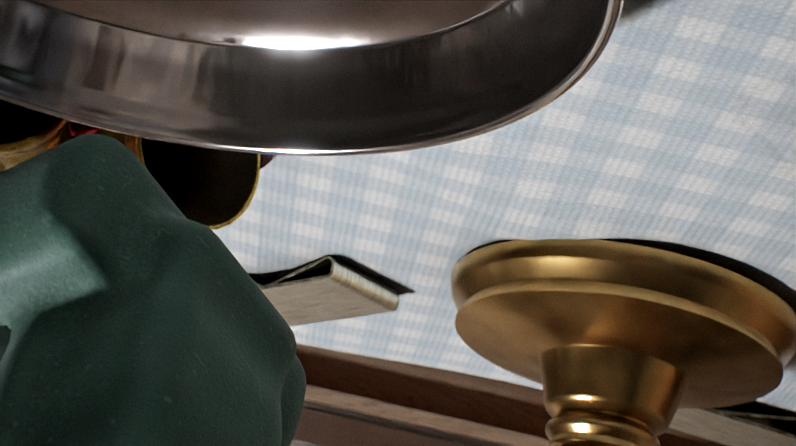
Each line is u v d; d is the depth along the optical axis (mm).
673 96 345
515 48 305
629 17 320
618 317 417
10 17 343
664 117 354
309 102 339
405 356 539
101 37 347
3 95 344
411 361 547
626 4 316
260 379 153
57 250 149
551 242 417
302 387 171
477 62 314
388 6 326
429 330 509
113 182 154
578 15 282
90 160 154
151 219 155
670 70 335
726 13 312
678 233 406
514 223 412
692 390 448
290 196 435
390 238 446
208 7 341
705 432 511
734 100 341
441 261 453
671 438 2325
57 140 367
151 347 142
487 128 312
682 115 351
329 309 485
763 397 495
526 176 389
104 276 150
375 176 412
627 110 354
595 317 419
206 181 387
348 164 409
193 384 142
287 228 455
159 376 140
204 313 149
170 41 347
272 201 441
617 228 407
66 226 149
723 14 312
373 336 523
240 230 465
